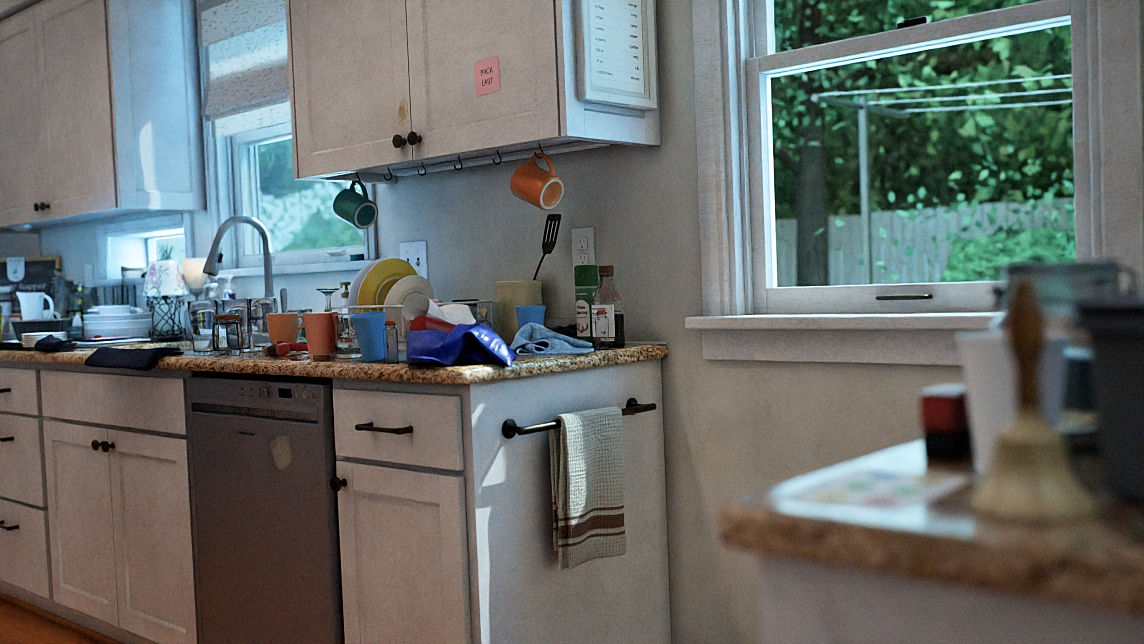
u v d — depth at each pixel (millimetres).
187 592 2824
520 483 2177
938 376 2080
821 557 751
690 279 2459
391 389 2237
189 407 2753
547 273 2757
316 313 2467
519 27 2336
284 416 2523
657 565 2511
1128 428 750
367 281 2800
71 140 3842
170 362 2780
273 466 2512
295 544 2469
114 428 3091
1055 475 726
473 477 2083
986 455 884
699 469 2472
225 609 2695
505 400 2147
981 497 749
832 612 771
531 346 2317
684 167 2452
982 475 873
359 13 2704
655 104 2443
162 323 4123
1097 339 762
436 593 2157
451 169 2978
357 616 2328
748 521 789
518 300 2653
